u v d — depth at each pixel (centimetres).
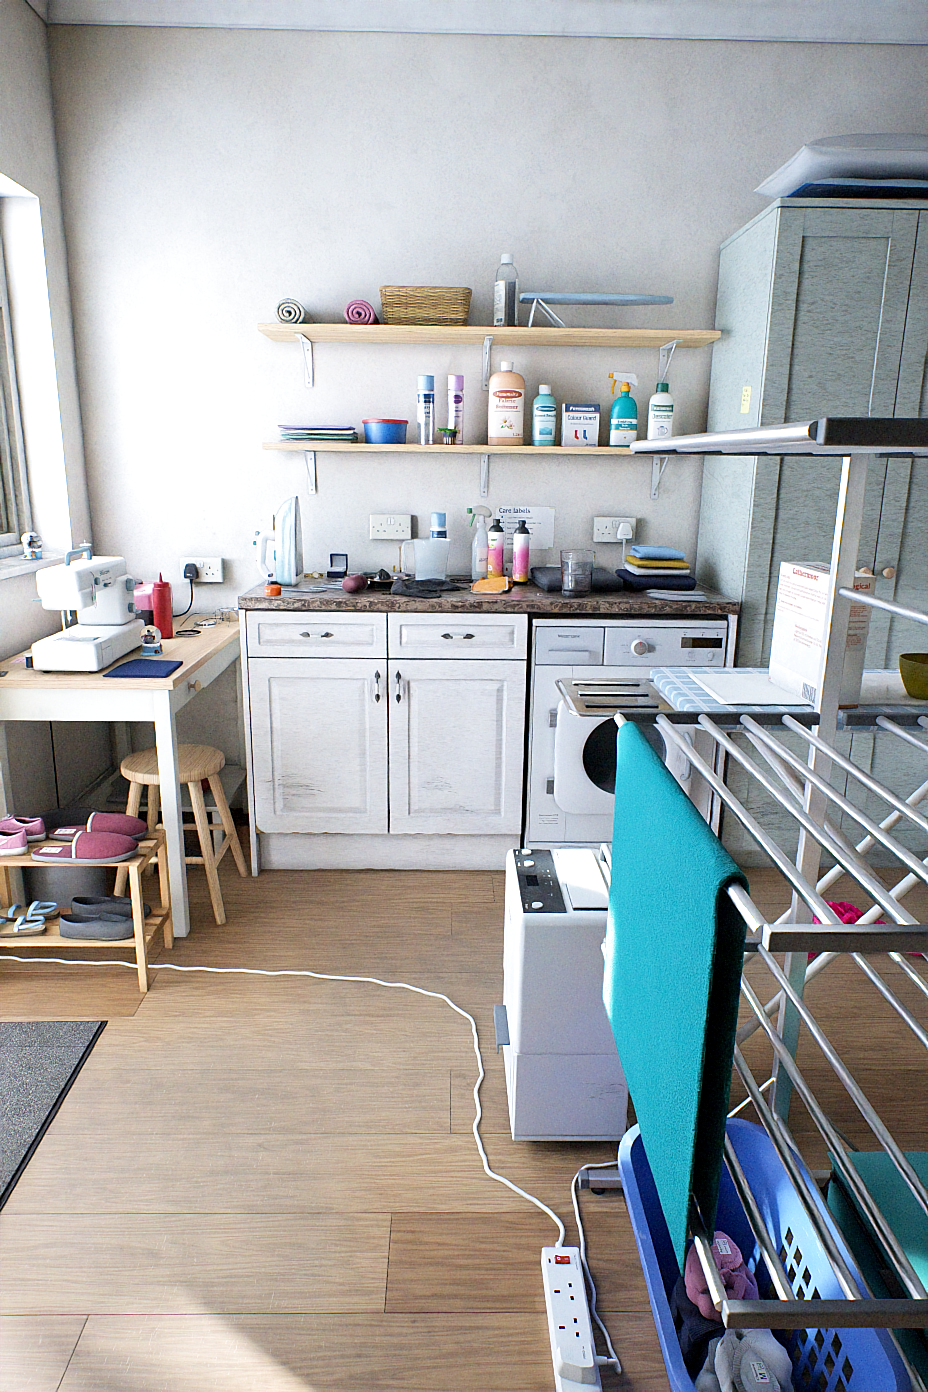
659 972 104.4
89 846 213.6
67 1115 180.0
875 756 282.7
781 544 265.3
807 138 287.5
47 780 281.3
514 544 294.5
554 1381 129.1
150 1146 172.1
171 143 284.6
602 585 279.8
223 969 230.9
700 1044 87.2
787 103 284.9
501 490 313.6
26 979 226.6
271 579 288.4
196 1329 136.1
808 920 149.2
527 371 303.8
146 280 294.5
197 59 278.9
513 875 176.3
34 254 275.6
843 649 137.6
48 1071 191.5
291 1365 130.8
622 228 293.2
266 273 294.7
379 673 268.2
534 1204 159.9
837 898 275.3
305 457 296.1
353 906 266.2
